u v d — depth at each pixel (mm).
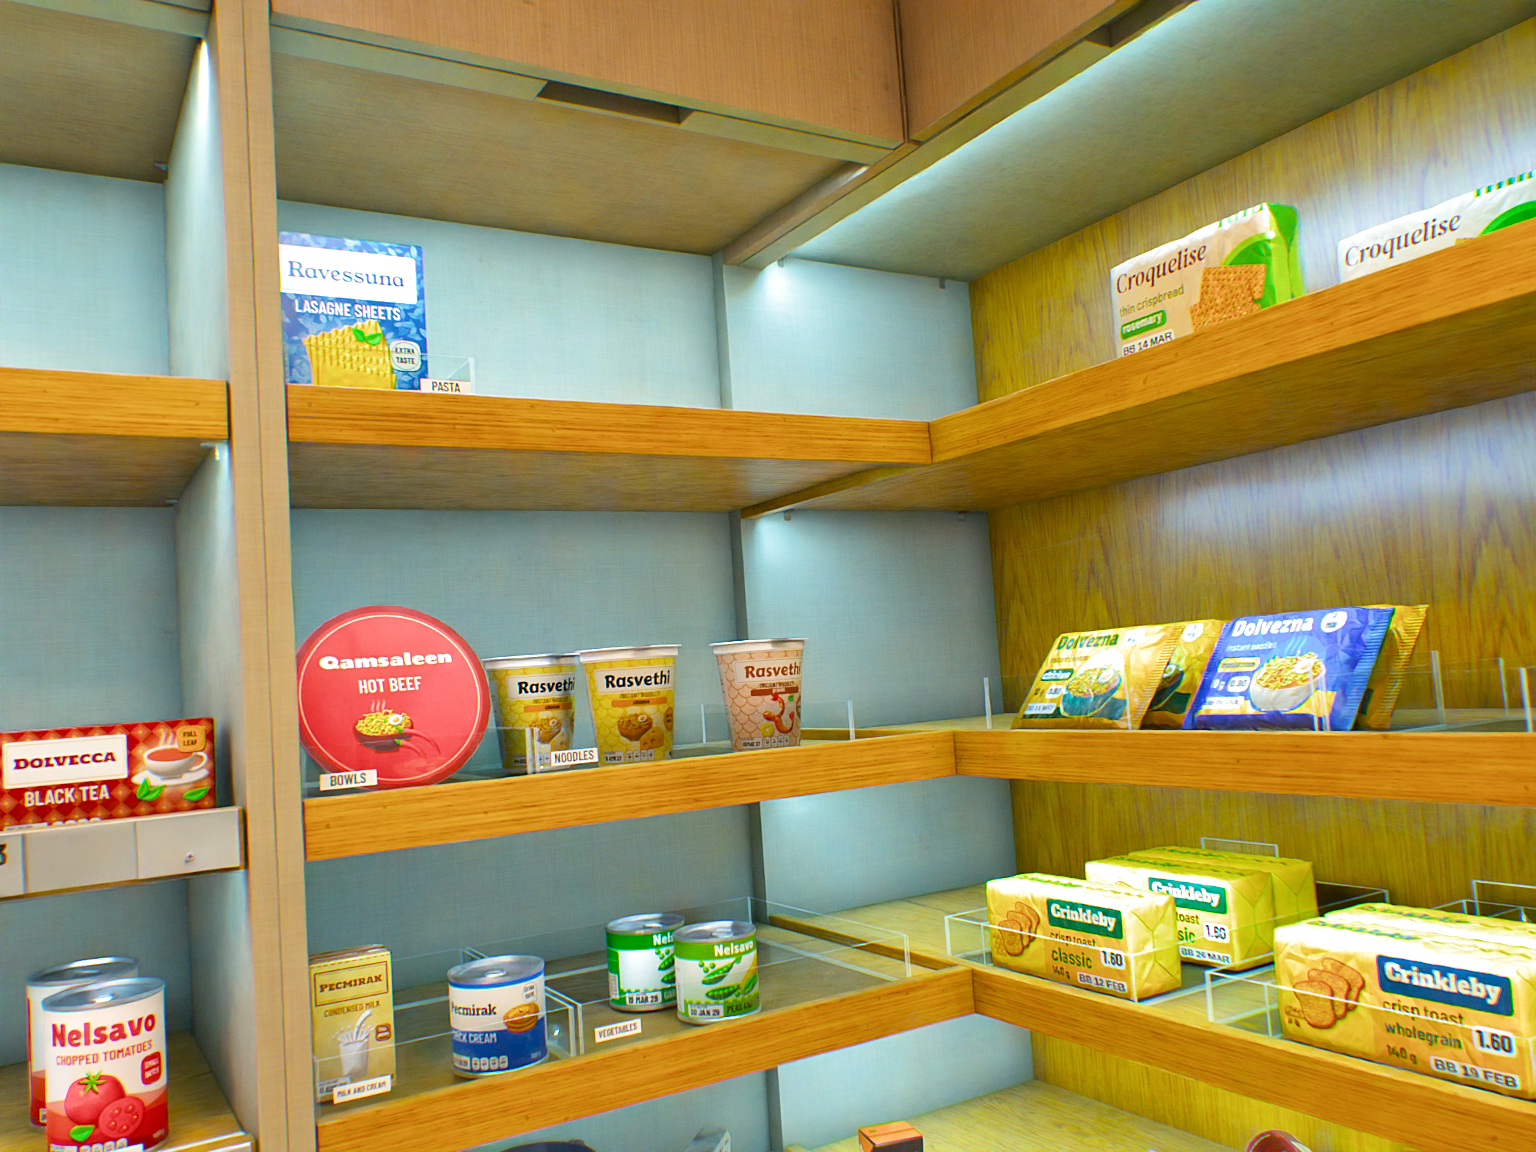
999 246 1597
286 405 886
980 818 1659
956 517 1689
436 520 1344
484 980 956
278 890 847
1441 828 1175
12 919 1109
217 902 990
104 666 1166
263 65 896
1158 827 1470
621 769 991
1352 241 1025
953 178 1361
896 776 1131
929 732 1162
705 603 1507
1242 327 884
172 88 1047
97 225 1200
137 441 908
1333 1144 1280
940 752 1160
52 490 1077
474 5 990
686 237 1486
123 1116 836
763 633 1511
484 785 932
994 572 1709
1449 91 1153
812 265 1604
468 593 1355
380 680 1008
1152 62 1122
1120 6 986
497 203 1342
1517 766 727
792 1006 1064
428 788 910
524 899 1354
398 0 957
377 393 919
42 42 962
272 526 868
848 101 1179
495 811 935
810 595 1552
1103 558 1536
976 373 1732
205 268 966
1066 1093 1600
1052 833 1623
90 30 950
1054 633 1612
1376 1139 1239
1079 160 1335
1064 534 1593
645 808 999
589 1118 1368
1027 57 1065
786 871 1495
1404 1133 792
